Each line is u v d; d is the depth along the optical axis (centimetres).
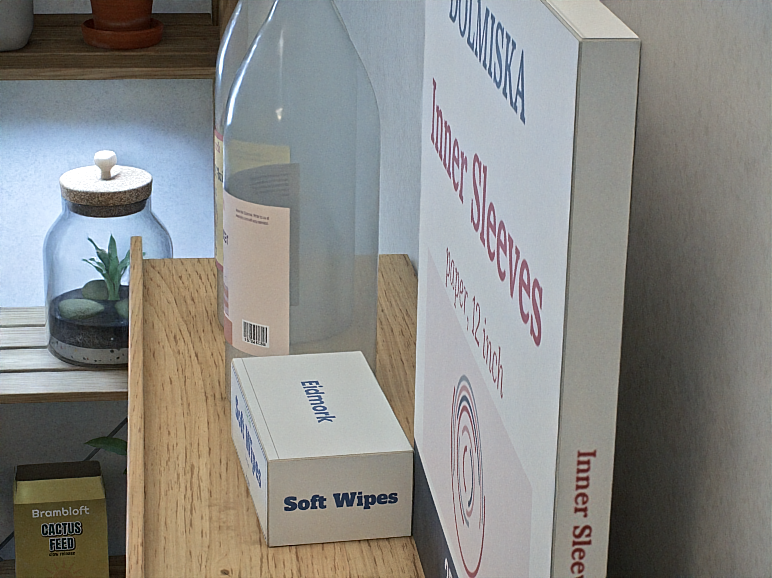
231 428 104.8
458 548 79.9
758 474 57.9
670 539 68.0
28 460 276.8
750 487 58.7
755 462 58.1
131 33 233.9
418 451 91.8
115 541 282.6
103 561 264.7
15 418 274.4
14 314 263.2
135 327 115.6
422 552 91.2
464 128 75.8
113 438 252.6
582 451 60.1
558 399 59.6
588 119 56.5
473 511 75.8
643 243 70.8
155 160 264.3
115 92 260.5
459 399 78.6
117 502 280.6
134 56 231.5
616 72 56.2
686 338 65.4
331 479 92.5
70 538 262.5
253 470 96.4
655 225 69.1
